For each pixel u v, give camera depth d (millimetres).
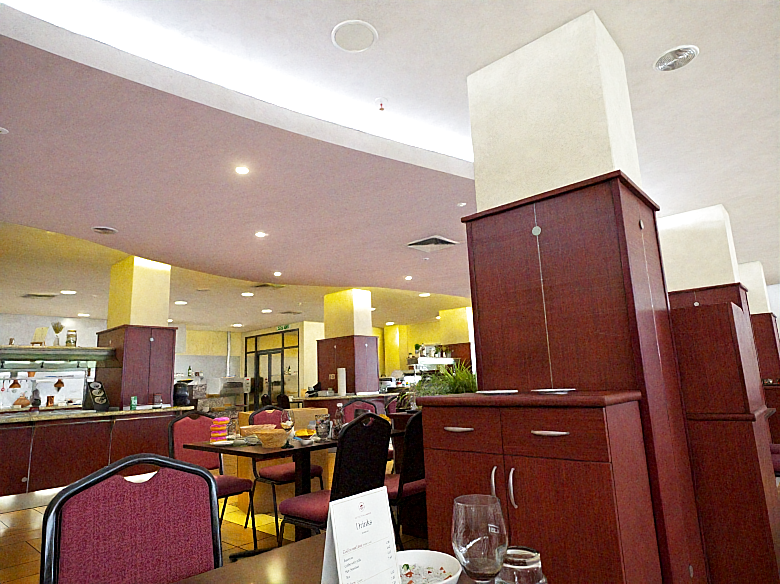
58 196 3615
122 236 4600
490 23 2300
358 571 581
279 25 2259
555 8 2222
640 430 1794
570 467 1596
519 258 2268
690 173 4150
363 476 2546
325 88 2754
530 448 1697
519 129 2423
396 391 8983
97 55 2222
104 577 1058
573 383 2032
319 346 8935
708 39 2472
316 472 3688
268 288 8185
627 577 1475
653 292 2176
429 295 9606
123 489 1147
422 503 3367
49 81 2287
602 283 1997
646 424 1821
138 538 1128
